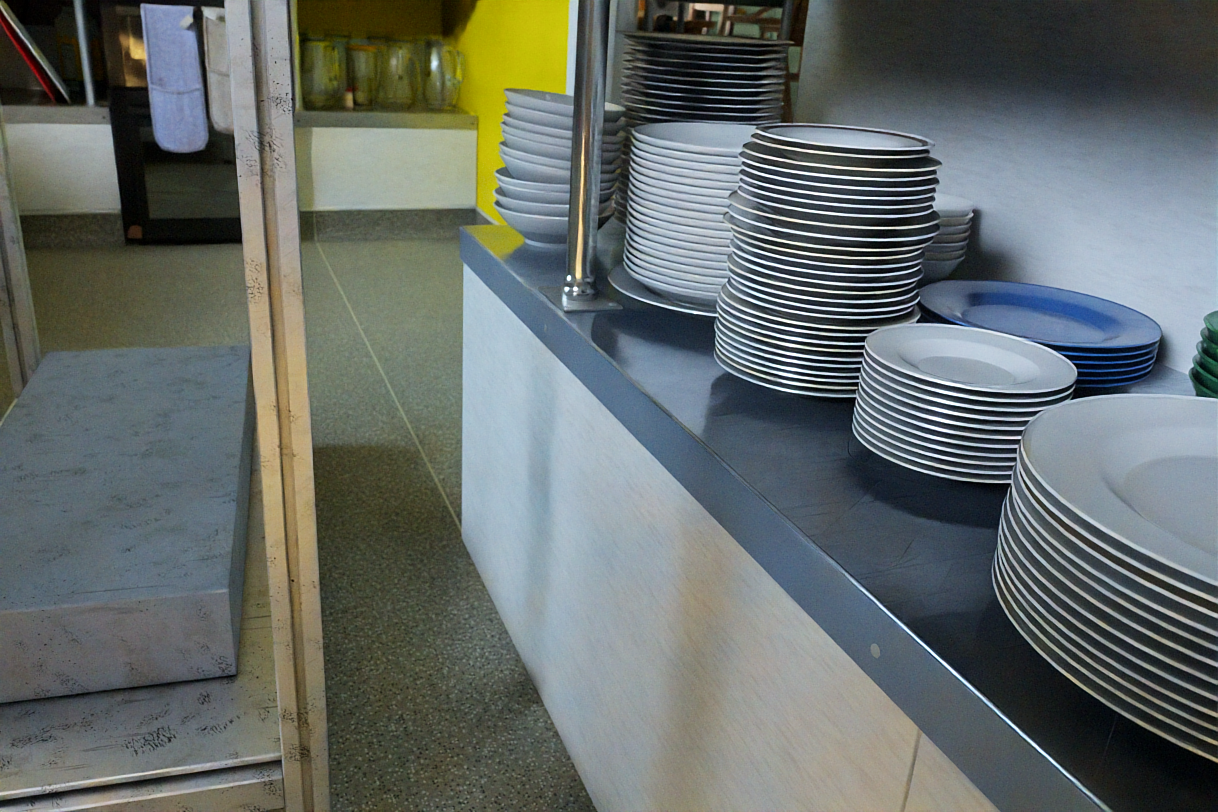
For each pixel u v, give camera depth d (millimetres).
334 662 1280
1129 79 1010
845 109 1455
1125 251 1032
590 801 1084
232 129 3039
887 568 597
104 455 1225
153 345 2327
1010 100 1160
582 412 1006
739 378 889
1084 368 866
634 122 1309
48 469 1182
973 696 494
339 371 2241
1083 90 1064
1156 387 933
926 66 1287
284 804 914
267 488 794
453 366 2314
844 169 751
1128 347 887
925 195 781
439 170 3435
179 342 2356
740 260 832
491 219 3341
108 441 1262
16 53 3320
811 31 1518
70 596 946
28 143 2971
